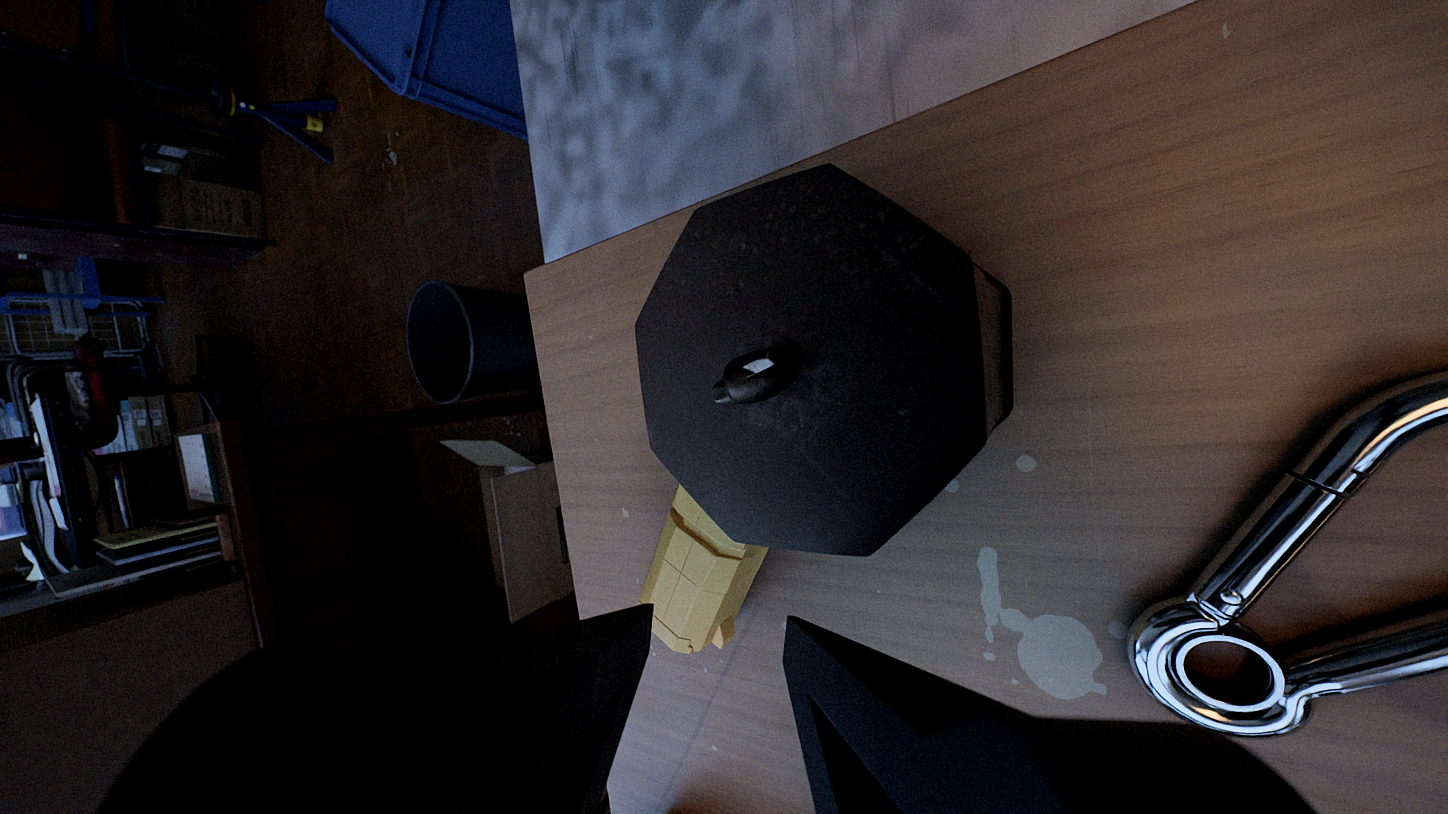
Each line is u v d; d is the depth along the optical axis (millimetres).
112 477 1368
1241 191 113
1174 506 125
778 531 114
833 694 77
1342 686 106
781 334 108
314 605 806
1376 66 100
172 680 668
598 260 225
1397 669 102
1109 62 122
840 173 97
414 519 1827
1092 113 125
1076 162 128
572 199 408
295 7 1956
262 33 2158
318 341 2216
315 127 1895
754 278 110
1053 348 135
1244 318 115
